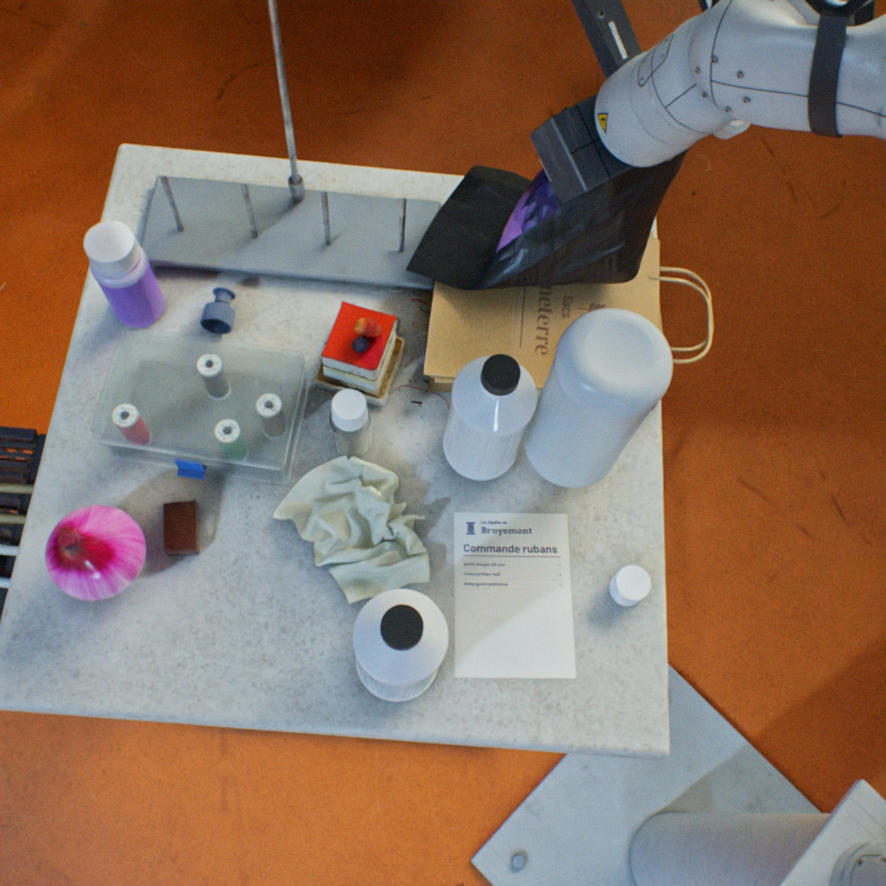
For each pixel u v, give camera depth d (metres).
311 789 1.395
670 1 2.068
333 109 1.893
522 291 0.898
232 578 0.811
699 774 1.426
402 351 0.895
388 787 1.403
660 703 0.793
